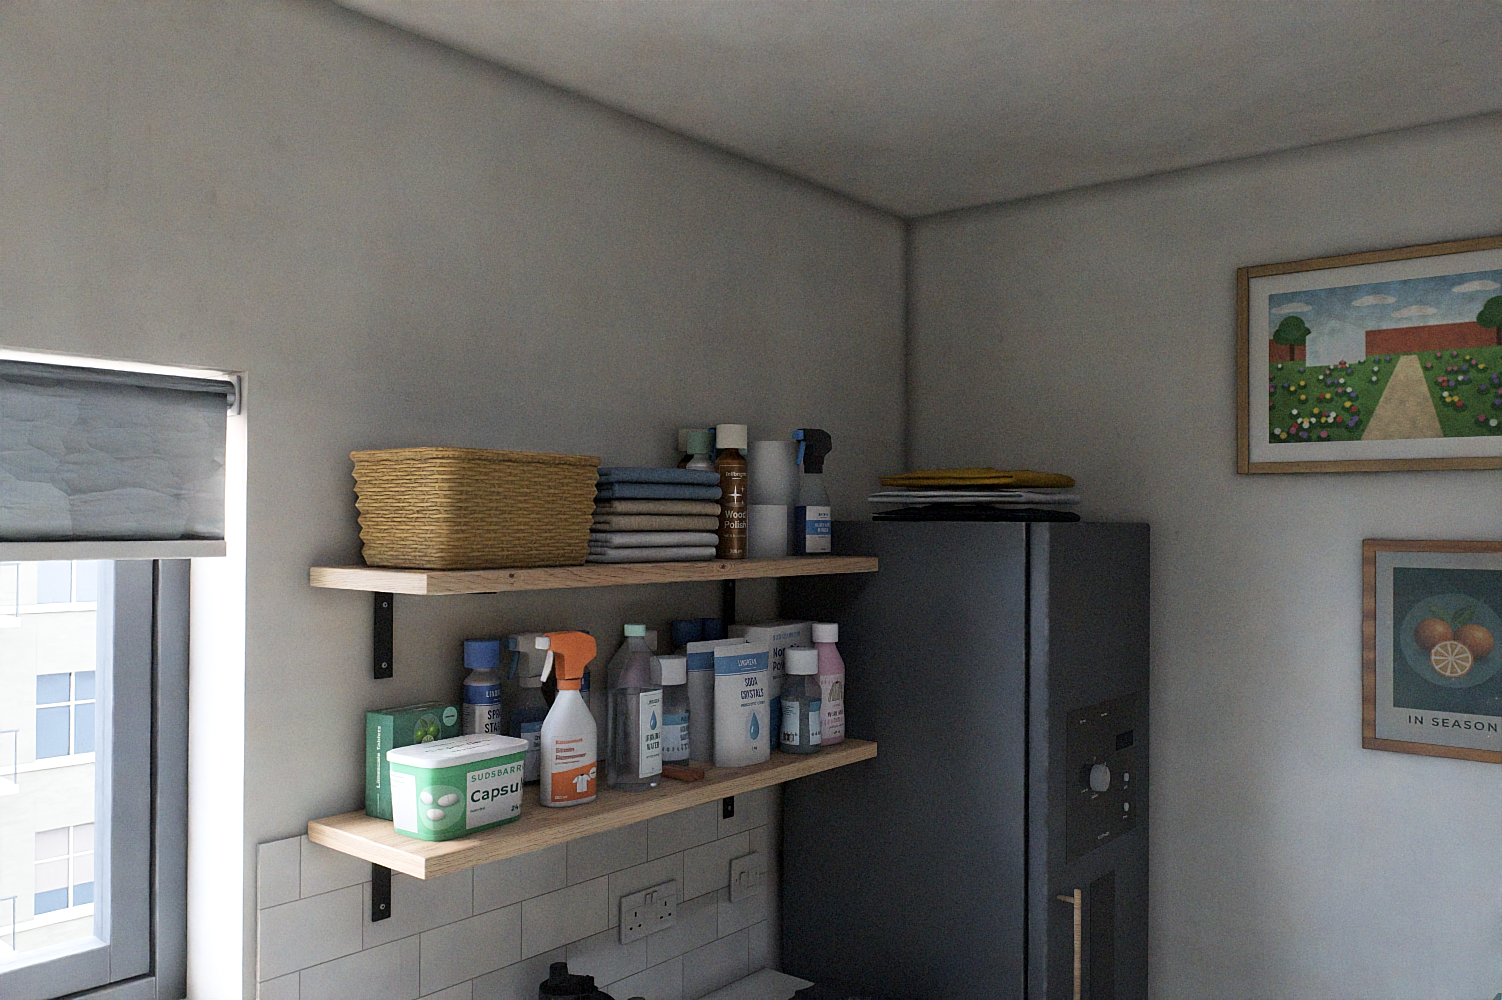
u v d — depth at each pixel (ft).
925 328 9.432
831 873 7.807
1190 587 8.052
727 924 7.726
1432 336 7.079
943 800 7.274
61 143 4.643
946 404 9.299
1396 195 7.270
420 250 5.947
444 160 6.062
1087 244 8.565
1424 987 7.102
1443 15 5.603
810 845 7.921
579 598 6.774
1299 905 7.568
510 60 6.264
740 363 7.905
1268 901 7.691
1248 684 7.796
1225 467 7.914
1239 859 7.814
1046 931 6.834
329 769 5.542
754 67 6.345
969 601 7.180
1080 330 8.591
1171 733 8.119
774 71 6.400
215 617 5.400
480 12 5.668
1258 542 7.770
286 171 5.386
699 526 6.443
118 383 4.870
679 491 6.307
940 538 7.316
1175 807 8.093
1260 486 7.767
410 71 5.903
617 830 6.954
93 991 5.237
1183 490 8.093
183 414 5.070
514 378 6.413
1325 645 7.496
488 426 6.275
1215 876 7.912
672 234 7.393
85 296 4.712
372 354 5.731
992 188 8.624
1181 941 8.050
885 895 7.534
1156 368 8.226
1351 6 5.520
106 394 4.827
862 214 9.050
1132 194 8.354
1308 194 7.600
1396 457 7.197
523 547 5.419
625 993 6.998
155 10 4.927
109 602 5.352
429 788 5.067
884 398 9.278
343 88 5.612
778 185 8.236
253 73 5.263
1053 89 6.633
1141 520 8.279
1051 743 6.878
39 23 4.580
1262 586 7.749
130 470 4.901
